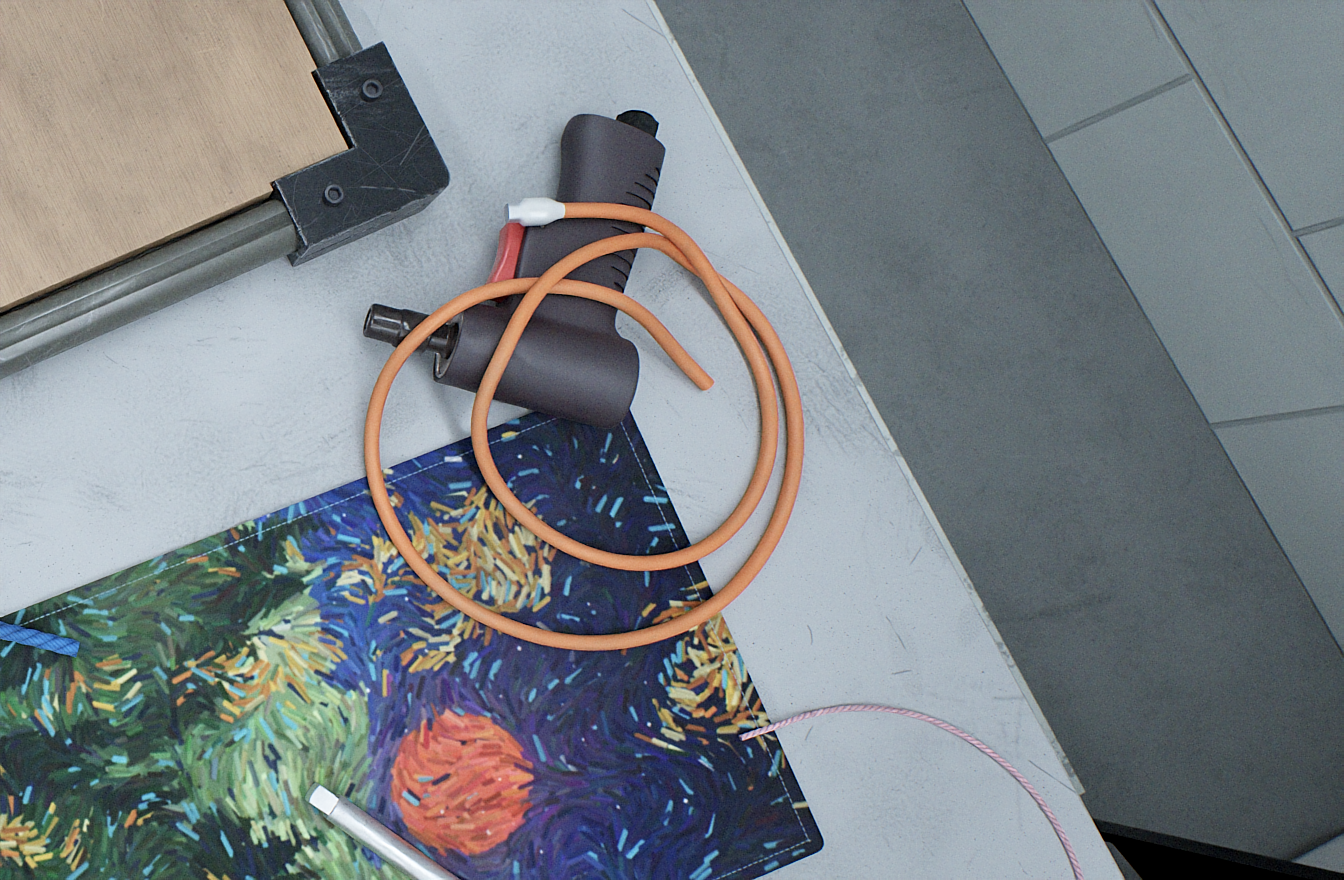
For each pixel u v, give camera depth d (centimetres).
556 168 60.5
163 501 57.5
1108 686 142.0
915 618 57.5
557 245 56.4
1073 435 146.5
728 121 151.5
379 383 56.6
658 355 59.2
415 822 55.3
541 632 56.1
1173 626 143.2
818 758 56.4
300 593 56.8
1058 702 141.6
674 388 58.9
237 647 56.3
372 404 56.9
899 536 58.1
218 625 56.5
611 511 57.7
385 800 55.5
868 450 58.7
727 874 55.3
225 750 55.6
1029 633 142.7
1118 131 142.3
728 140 151.1
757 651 57.1
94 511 57.4
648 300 59.6
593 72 61.3
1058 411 146.9
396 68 57.5
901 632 57.4
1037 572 143.8
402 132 57.0
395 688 56.2
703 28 153.3
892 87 152.7
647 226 56.6
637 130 57.7
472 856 55.2
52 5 58.1
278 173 57.0
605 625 56.9
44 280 56.0
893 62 153.2
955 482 145.2
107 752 55.5
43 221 56.4
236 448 58.0
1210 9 127.8
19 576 56.9
